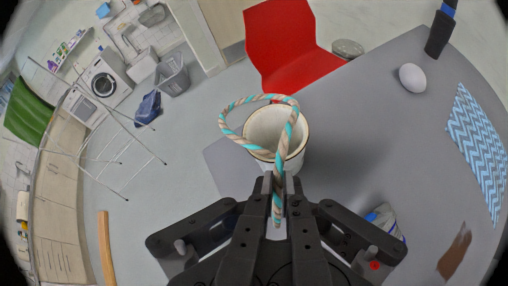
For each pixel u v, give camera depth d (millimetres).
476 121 149
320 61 734
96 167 1453
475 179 110
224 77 1546
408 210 162
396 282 109
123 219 1018
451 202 127
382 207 156
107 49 1524
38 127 287
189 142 1246
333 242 73
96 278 675
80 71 1493
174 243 57
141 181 1172
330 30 1113
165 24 1988
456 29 219
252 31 544
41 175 639
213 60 1473
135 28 1727
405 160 200
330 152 244
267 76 702
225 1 1060
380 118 248
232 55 1537
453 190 135
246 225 66
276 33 618
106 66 1468
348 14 840
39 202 471
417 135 211
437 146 185
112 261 806
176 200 1024
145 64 1923
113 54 1682
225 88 1457
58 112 1199
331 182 222
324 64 720
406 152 205
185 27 1078
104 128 1820
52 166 877
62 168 1053
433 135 197
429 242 118
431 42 253
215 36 1286
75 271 464
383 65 307
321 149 251
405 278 105
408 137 215
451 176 148
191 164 1142
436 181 160
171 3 856
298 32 664
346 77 311
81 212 1112
